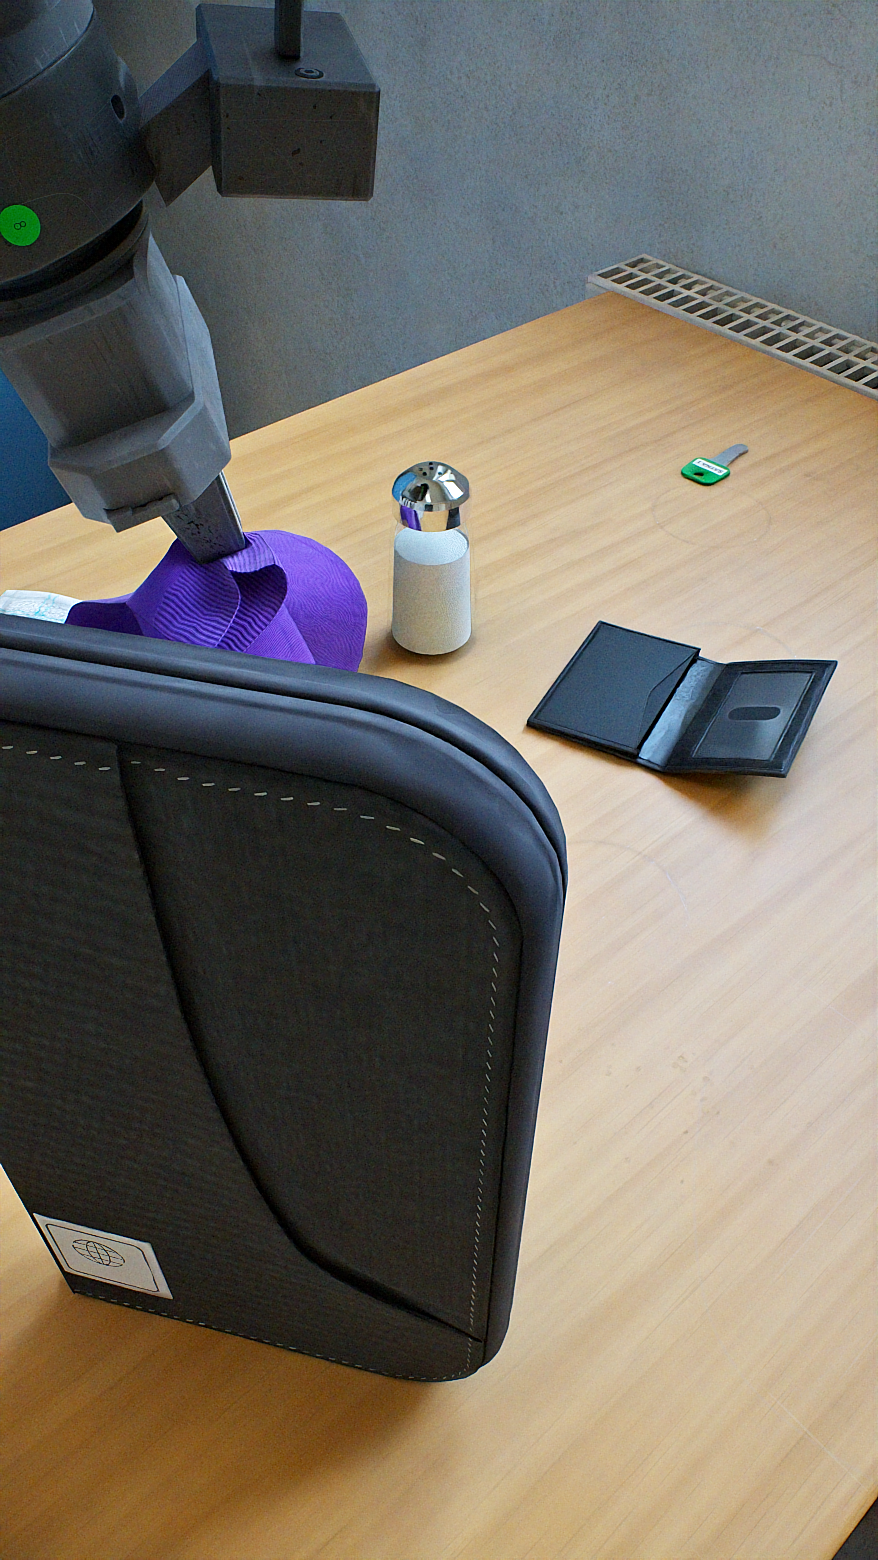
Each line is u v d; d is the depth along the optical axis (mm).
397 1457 296
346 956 175
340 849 158
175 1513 287
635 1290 326
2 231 319
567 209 994
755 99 821
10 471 1328
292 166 333
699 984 400
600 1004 394
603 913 422
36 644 164
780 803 462
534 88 960
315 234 1274
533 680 515
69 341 347
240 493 623
